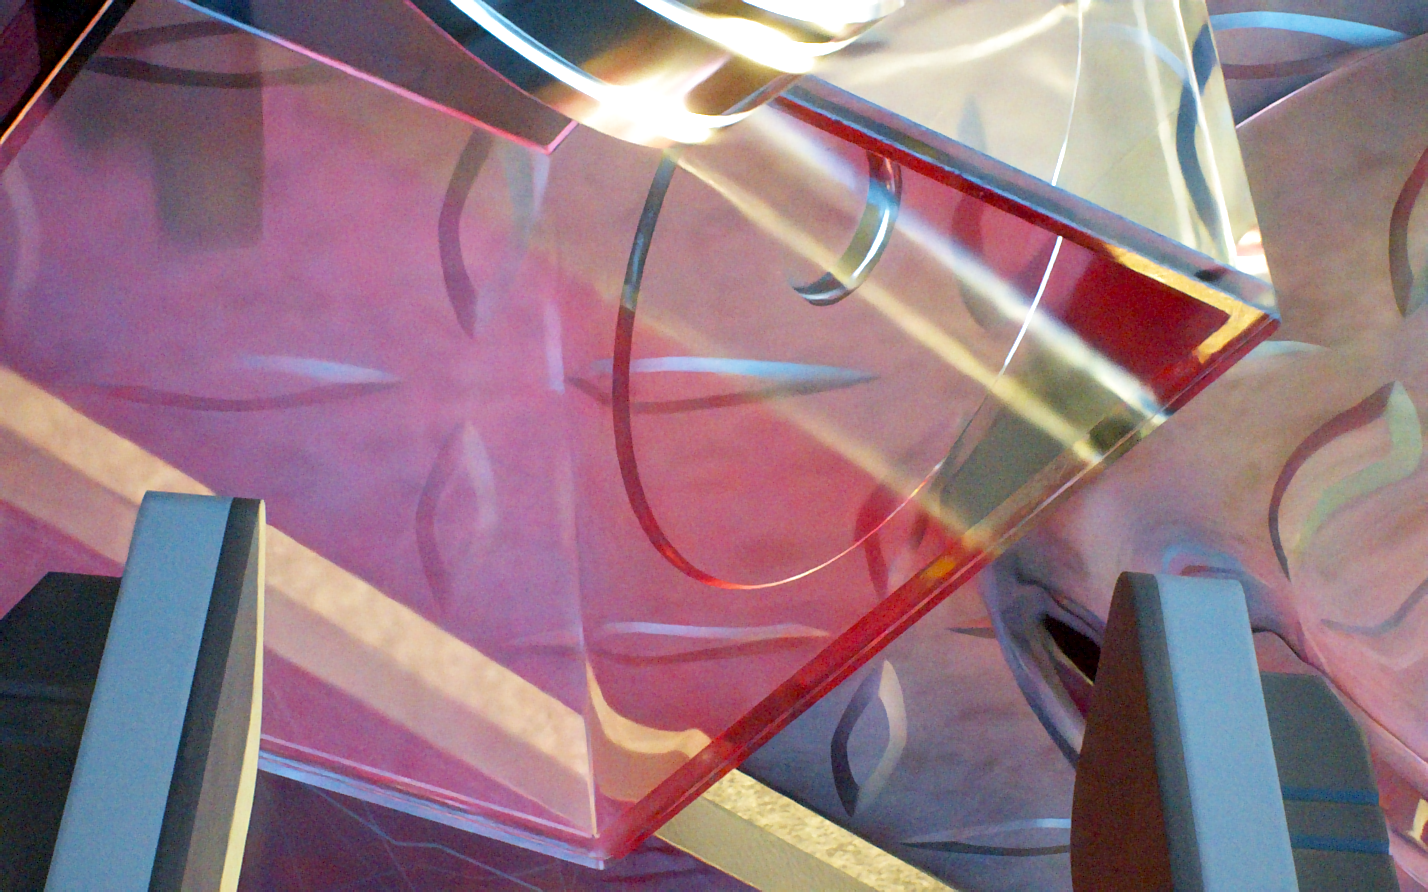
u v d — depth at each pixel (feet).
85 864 0.552
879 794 1.318
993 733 1.290
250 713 0.655
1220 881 0.573
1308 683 0.641
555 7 0.398
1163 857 0.582
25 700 0.604
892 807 1.327
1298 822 0.608
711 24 0.406
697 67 0.412
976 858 1.363
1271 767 0.599
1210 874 0.574
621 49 0.405
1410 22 0.999
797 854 1.645
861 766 1.301
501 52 0.403
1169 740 0.603
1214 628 0.631
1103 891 0.640
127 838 0.558
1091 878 0.655
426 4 0.398
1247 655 0.625
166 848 0.557
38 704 0.604
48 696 0.608
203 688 0.591
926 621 1.227
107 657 0.595
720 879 1.277
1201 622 0.632
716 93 0.419
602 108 0.414
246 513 0.634
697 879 1.265
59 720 0.601
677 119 0.424
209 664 0.597
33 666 0.612
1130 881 0.612
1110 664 0.656
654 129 0.422
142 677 0.592
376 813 1.135
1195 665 0.621
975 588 1.213
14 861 0.570
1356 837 0.606
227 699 0.605
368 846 1.124
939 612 1.223
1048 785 1.323
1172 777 0.594
